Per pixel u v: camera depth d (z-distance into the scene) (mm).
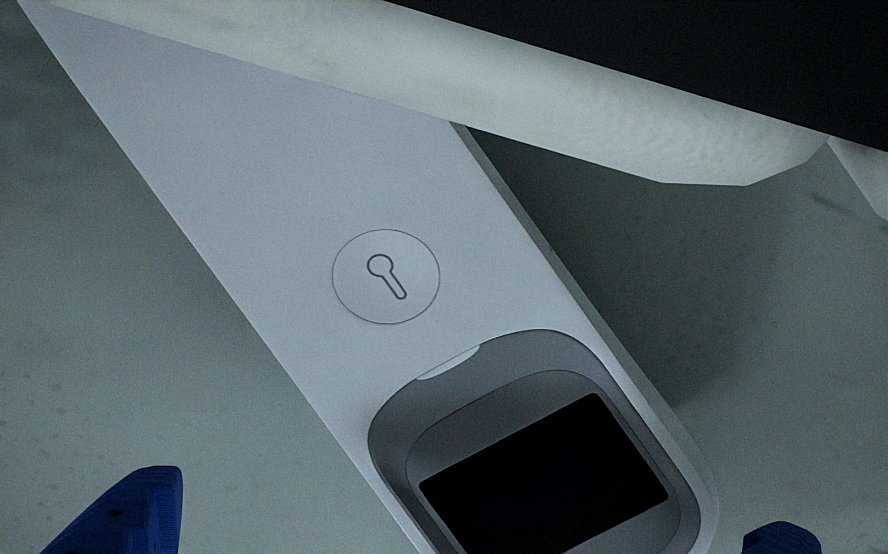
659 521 275
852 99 67
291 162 264
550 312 267
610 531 276
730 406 320
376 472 275
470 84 68
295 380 272
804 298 312
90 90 263
